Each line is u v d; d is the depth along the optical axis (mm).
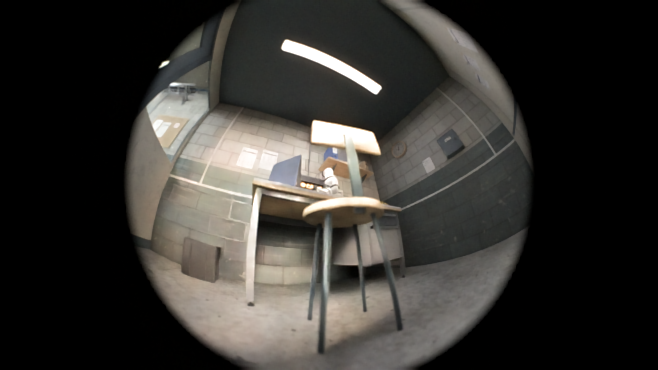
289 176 950
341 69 1357
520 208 361
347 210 443
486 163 835
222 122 1489
